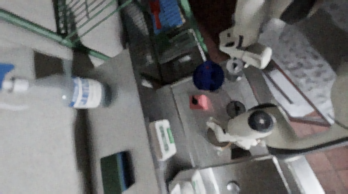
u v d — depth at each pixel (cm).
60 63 46.7
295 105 124.6
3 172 28.0
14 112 32.6
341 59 73.3
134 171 35.9
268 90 71.6
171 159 83.3
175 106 91.2
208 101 84.4
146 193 33.6
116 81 43.5
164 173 71.5
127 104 40.3
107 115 42.8
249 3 35.8
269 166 90.1
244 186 93.8
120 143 39.1
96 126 44.0
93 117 45.1
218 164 76.8
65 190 35.7
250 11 37.1
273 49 86.7
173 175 78.8
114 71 44.5
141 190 34.2
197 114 85.9
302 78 78.7
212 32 182.9
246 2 36.1
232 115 77.8
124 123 39.6
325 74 75.0
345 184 115.1
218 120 57.8
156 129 32.7
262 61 48.8
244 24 40.8
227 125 52.6
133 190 35.1
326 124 77.0
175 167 84.1
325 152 122.8
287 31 85.2
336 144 32.2
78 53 54.7
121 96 41.7
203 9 193.6
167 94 95.0
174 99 93.7
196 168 77.9
